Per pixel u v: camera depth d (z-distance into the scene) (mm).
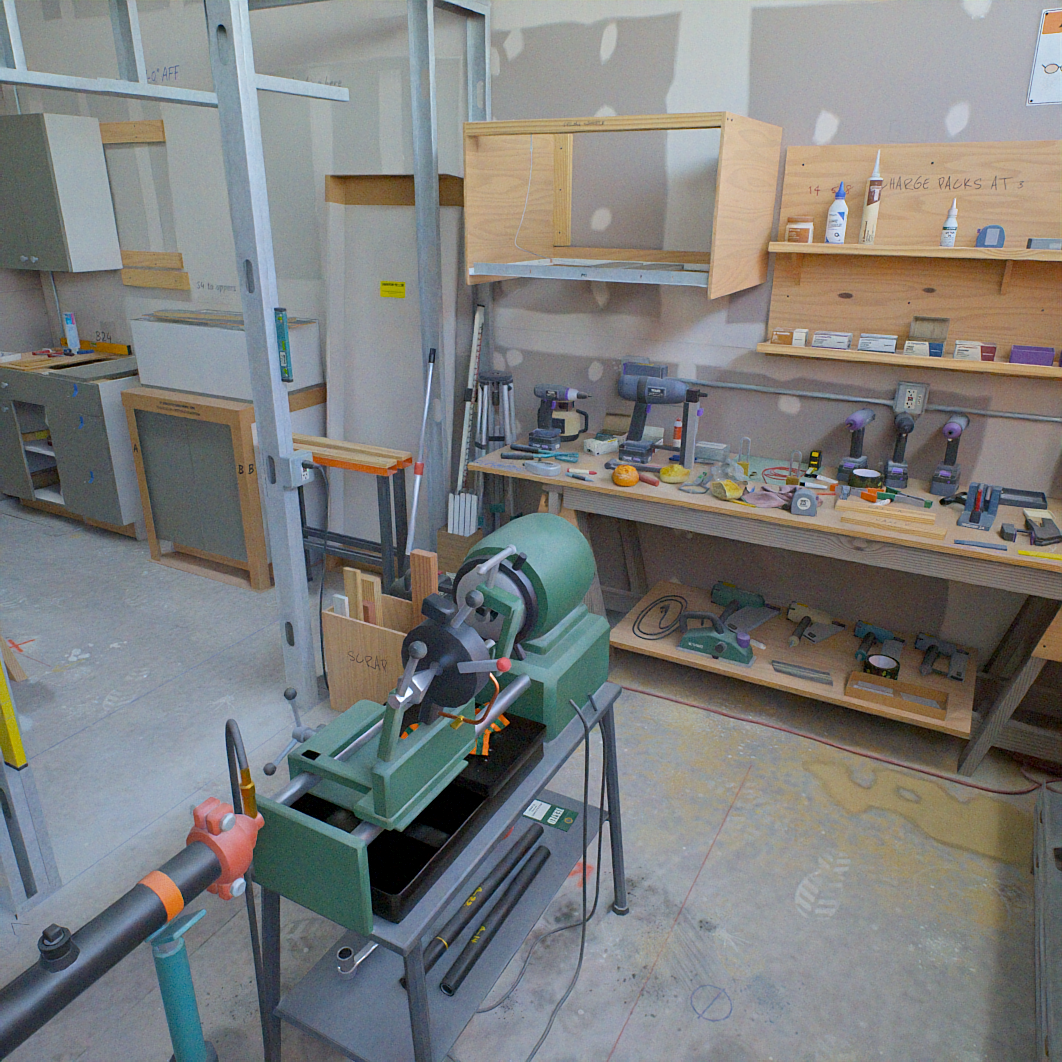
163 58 4138
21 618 3758
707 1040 1888
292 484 2740
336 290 3895
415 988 1374
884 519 2641
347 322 3970
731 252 2665
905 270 2870
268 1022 1622
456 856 1461
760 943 2134
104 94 2677
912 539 2538
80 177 4431
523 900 1859
